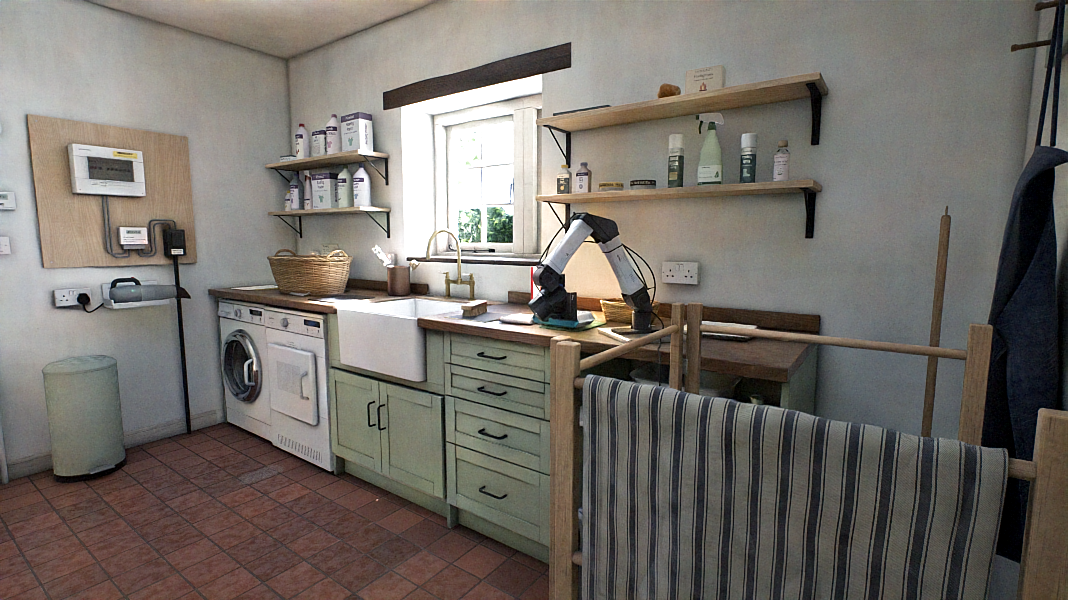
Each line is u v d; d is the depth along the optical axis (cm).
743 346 155.7
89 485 257.1
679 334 123.8
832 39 170.2
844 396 177.7
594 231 161.9
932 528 51.3
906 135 161.0
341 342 247.3
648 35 207.1
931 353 98.1
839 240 174.3
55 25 265.1
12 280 258.5
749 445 61.3
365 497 245.2
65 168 270.6
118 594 178.3
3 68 251.0
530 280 253.8
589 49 223.2
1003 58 146.4
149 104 300.1
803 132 177.7
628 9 211.1
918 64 157.7
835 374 178.7
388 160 309.0
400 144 301.4
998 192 149.6
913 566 52.5
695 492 65.6
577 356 76.6
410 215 308.8
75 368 256.2
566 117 207.7
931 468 50.9
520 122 279.5
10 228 256.7
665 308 211.5
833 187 173.9
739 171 191.3
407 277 291.7
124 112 290.8
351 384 249.0
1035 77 139.6
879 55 163.2
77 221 276.0
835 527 56.4
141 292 290.5
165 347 315.0
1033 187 100.3
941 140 156.1
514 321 195.6
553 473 82.9
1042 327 96.4
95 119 280.7
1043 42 116.0
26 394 265.5
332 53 332.1
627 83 214.3
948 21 152.6
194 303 326.4
